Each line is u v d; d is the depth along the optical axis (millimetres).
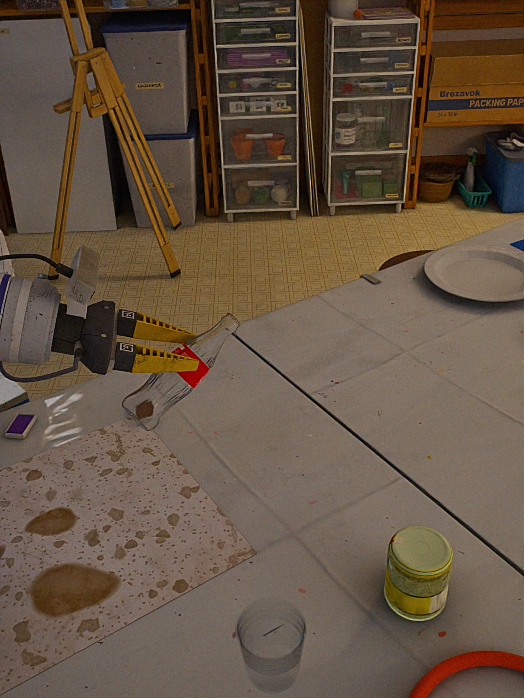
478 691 698
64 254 3160
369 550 846
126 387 1126
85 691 711
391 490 924
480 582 803
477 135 3565
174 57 2928
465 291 1333
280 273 2953
